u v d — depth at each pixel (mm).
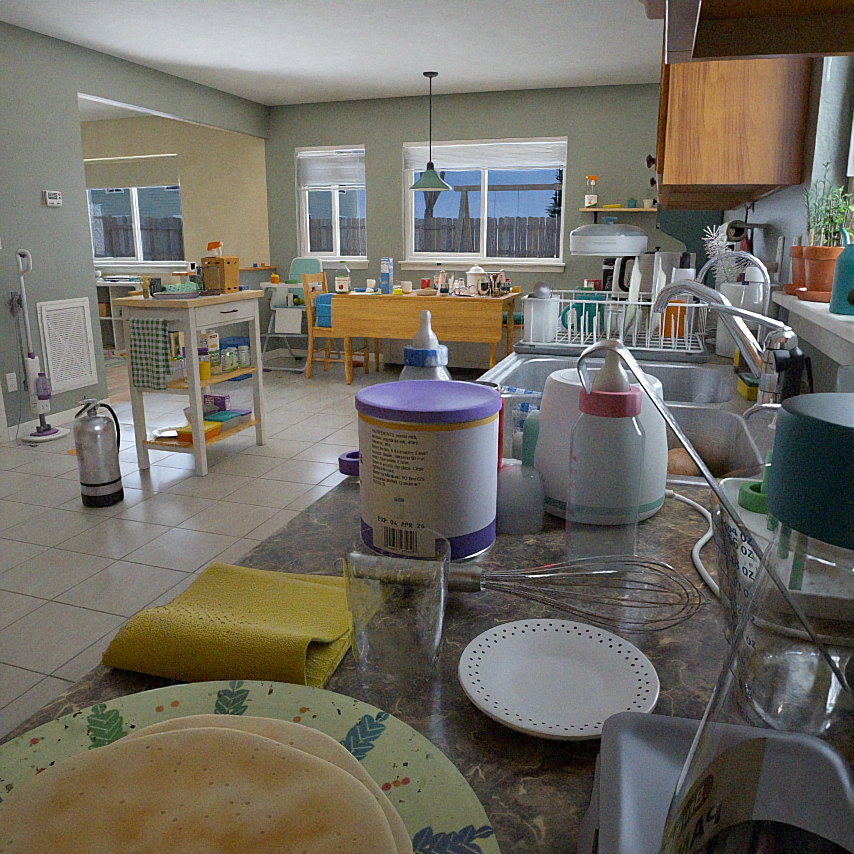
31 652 2032
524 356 1621
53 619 2214
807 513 129
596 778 305
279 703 378
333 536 647
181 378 3675
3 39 3899
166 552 2707
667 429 1158
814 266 1253
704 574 562
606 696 406
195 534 2876
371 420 577
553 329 1688
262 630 431
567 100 5820
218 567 554
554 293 6248
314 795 302
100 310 7405
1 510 3111
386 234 6594
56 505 3177
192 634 432
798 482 131
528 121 5957
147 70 5048
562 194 6088
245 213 6990
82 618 2224
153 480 3518
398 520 582
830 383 1173
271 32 4246
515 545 629
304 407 5055
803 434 129
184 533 2885
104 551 2710
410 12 3880
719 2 452
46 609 2274
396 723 359
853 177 1385
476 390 631
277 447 4086
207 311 3491
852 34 465
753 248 2286
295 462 3813
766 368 1091
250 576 540
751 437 962
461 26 4140
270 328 6537
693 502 711
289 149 6683
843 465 122
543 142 6062
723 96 1557
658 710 405
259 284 6777
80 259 4622
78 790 301
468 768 361
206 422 3783
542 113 5906
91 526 2946
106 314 7408
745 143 1567
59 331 4491
